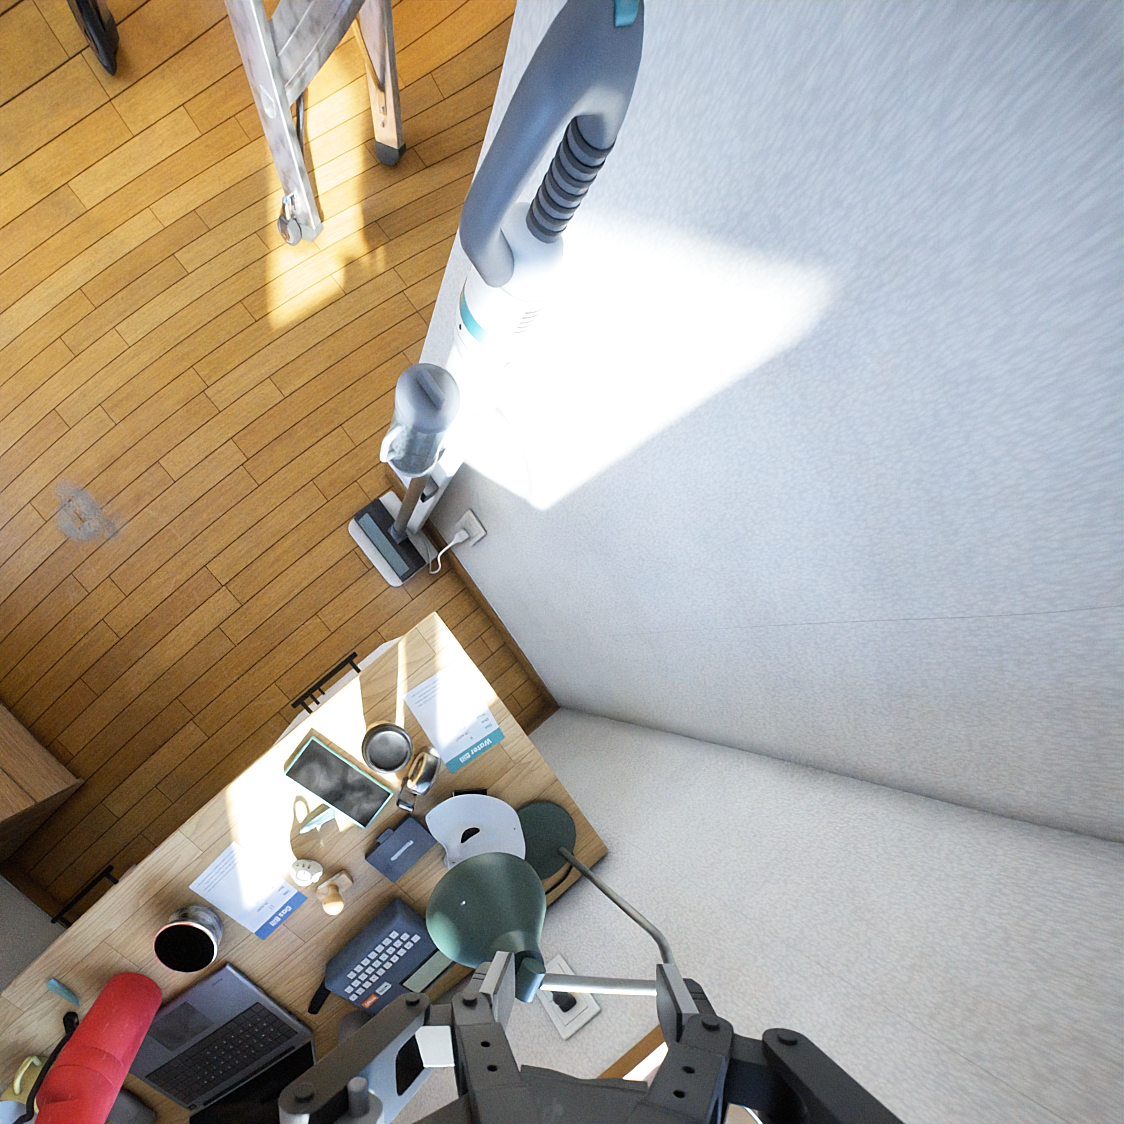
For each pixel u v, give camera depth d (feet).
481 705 2.005
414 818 2.012
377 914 2.105
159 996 1.889
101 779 3.692
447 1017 0.399
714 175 0.754
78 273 2.780
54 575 3.264
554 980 0.987
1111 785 0.871
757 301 0.876
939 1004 0.951
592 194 0.960
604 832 2.576
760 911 1.576
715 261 0.878
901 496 0.912
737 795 2.104
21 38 2.451
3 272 2.648
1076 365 0.590
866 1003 1.089
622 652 2.704
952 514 0.836
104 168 2.654
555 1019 1.782
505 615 3.929
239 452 3.431
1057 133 0.525
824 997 1.190
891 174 0.603
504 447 2.194
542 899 1.232
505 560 3.148
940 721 1.185
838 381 0.861
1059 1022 0.794
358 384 3.533
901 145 0.586
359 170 3.082
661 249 0.950
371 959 1.944
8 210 2.574
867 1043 1.010
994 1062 0.808
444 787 2.048
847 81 0.590
